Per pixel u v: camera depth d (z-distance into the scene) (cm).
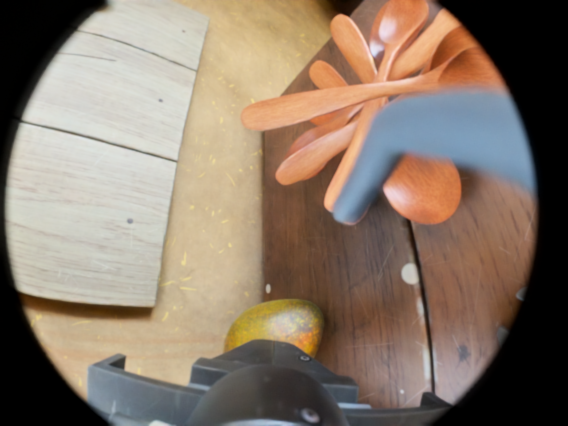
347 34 18.8
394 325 15.2
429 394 8.7
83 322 20.7
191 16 40.2
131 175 26.1
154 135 29.1
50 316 19.1
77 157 23.3
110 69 28.3
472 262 12.0
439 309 13.0
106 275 21.7
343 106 14.8
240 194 36.2
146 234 25.1
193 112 36.3
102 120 25.9
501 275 10.6
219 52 44.3
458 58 11.7
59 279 19.2
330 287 20.9
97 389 7.6
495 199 11.5
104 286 21.3
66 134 23.2
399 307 15.2
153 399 7.6
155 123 29.7
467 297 11.8
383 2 21.1
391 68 15.0
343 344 18.4
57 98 23.4
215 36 45.3
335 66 26.4
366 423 7.2
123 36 30.8
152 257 24.7
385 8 17.7
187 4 44.1
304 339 17.8
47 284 18.5
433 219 12.5
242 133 40.6
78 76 25.5
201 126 36.3
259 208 37.4
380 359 15.4
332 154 18.7
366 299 17.6
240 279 31.7
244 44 49.6
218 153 36.5
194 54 37.4
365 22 23.1
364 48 17.7
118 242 23.3
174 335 25.1
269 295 29.0
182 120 32.1
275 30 59.3
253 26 54.2
